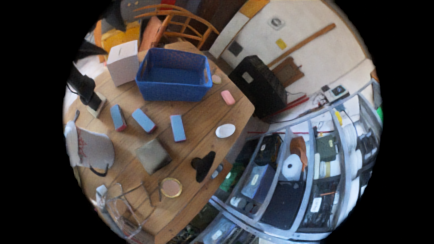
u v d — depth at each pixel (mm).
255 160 930
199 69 445
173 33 505
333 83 902
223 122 437
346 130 265
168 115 321
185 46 513
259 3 804
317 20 436
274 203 373
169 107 333
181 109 357
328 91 865
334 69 771
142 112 248
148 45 508
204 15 1046
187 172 278
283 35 1074
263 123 1889
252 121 1723
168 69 381
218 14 1016
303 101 1370
